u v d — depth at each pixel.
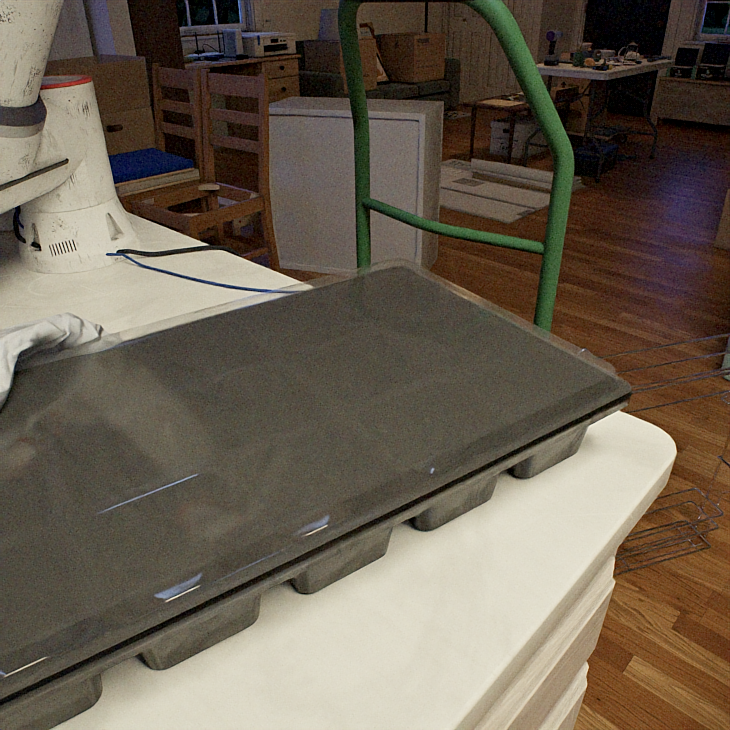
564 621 0.433
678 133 5.928
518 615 0.336
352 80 0.884
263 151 2.640
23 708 0.244
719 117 5.843
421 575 0.361
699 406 2.061
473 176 4.556
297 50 5.522
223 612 0.308
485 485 0.393
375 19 6.410
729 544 1.547
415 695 0.298
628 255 3.224
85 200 0.745
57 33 3.257
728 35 5.906
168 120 3.714
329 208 2.915
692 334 2.486
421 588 0.353
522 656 0.328
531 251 0.835
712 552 1.526
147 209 2.656
